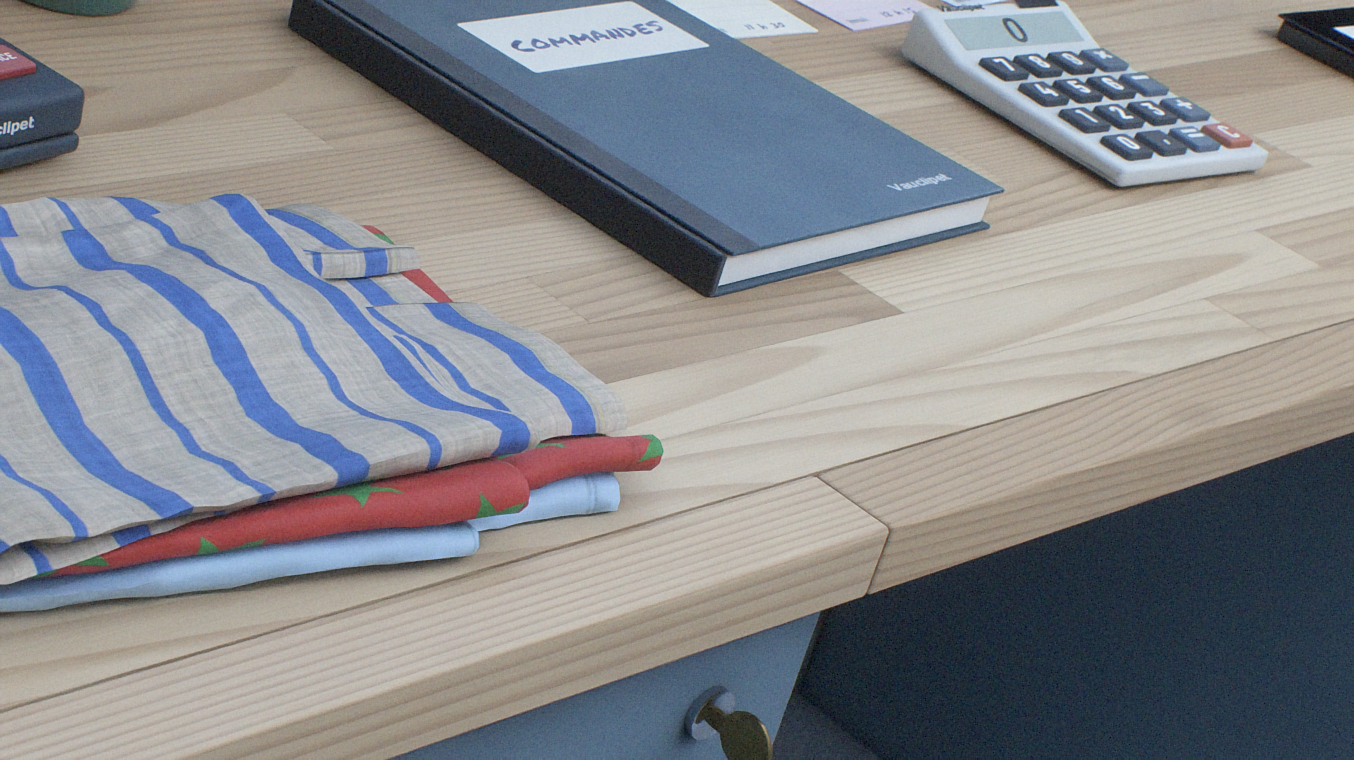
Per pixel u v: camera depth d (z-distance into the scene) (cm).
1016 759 220.1
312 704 83.5
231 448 89.8
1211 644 203.9
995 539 108.3
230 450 89.6
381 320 102.2
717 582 95.6
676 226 116.9
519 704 90.9
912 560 104.4
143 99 121.4
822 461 105.4
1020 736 219.3
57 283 96.1
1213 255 133.9
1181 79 157.1
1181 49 162.1
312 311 98.0
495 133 123.7
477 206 119.4
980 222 130.3
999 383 115.4
